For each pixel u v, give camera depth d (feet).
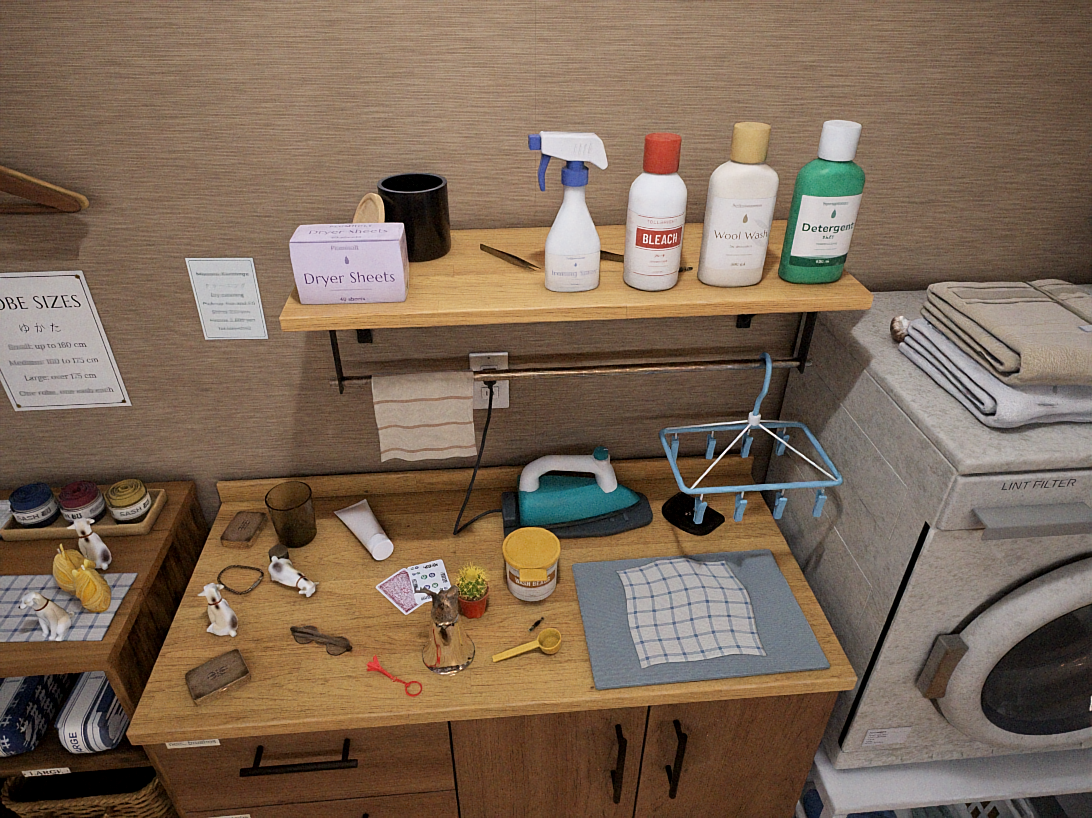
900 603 3.373
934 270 4.239
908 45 3.544
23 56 3.250
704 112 3.636
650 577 4.057
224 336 4.077
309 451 4.566
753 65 3.534
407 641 3.736
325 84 3.418
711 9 3.383
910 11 3.461
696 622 3.799
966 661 3.436
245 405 4.342
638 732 3.769
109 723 3.960
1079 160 3.944
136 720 3.363
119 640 3.573
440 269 3.401
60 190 3.435
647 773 3.994
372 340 4.176
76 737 3.878
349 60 3.371
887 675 3.646
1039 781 4.122
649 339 4.330
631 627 3.769
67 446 4.393
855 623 3.795
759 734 3.876
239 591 4.016
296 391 4.319
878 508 3.518
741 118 3.667
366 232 3.027
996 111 3.758
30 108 3.367
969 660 3.424
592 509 4.383
